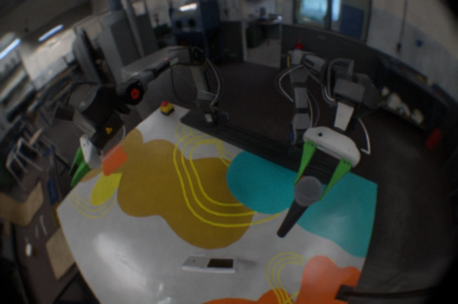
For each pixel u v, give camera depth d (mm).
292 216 263
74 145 2268
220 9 2799
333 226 444
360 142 1597
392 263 561
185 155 770
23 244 801
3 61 2023
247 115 2181
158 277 398
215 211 568
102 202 618
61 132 2714
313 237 438
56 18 3818
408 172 1101
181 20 2770
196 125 864
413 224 682
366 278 606
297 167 608
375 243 792
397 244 660
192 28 2793
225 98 2526
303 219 493
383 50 1457
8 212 462
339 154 241
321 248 402
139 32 1677
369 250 776
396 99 1460
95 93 249
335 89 176
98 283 343
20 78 3186
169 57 426
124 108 328
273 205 553
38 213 748
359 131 1720
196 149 789
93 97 244
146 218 563
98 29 6266
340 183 554
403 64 1286
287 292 324
